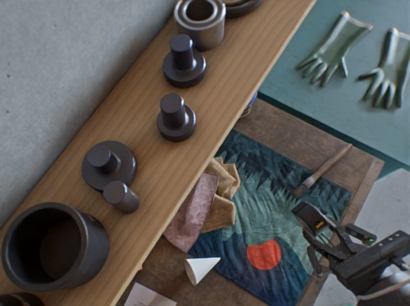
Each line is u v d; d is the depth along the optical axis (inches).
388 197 65.55
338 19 37.36
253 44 17.73
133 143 16.19
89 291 14.03
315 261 20.24
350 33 37.04
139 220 14.93
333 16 38.09
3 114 11.98
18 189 14.94
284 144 32.29
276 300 27.69
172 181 15.44
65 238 14.60
